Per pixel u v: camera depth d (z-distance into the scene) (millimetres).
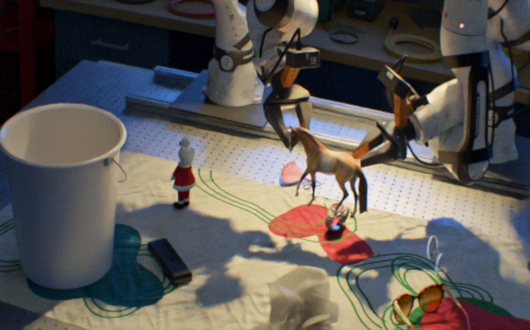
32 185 1762
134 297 1868
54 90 2733
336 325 1840
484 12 2017
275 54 2056
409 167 2457
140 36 3519
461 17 2010
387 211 2252
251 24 2149
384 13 3654
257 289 1928
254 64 2072
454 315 1894
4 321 1759
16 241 2007
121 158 2385
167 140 2498
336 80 4041
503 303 1942
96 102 2678
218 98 2628
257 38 2136
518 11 2245
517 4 2233
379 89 3989
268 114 2078
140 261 1983
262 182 2331
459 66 2042
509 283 2010
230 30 2553
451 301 1937
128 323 1792
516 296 1967
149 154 2419
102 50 3597
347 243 2111
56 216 1787
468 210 2288
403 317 1802
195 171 2355
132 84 2810
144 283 1914
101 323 1784
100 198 1823
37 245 1825
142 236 2070
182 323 1807
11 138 1880
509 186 2388
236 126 2576
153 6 3514
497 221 2250
